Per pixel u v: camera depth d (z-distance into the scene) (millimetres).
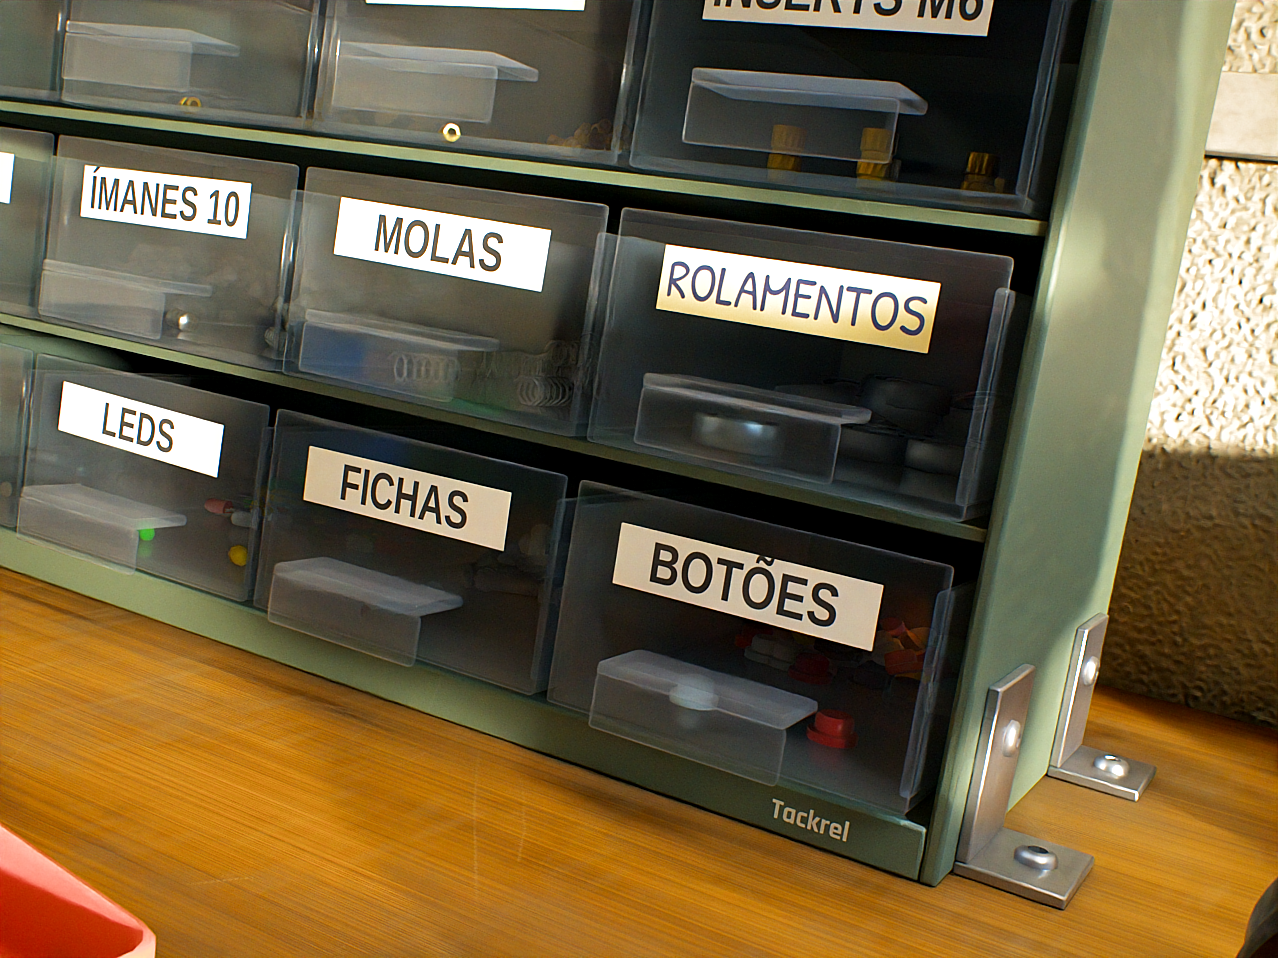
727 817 317
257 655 382
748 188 308
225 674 361
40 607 394
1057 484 318
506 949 239
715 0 302
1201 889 319
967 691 289
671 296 310
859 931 268
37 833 254
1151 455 501
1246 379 485
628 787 326
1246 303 484
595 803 312
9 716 309
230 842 263
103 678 343
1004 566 288
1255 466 485
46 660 350
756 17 297
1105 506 380
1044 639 343
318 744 322
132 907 233
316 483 361
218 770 297
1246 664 490
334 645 368
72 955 192
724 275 304
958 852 304
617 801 316
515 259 329
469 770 320
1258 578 487
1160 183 353
